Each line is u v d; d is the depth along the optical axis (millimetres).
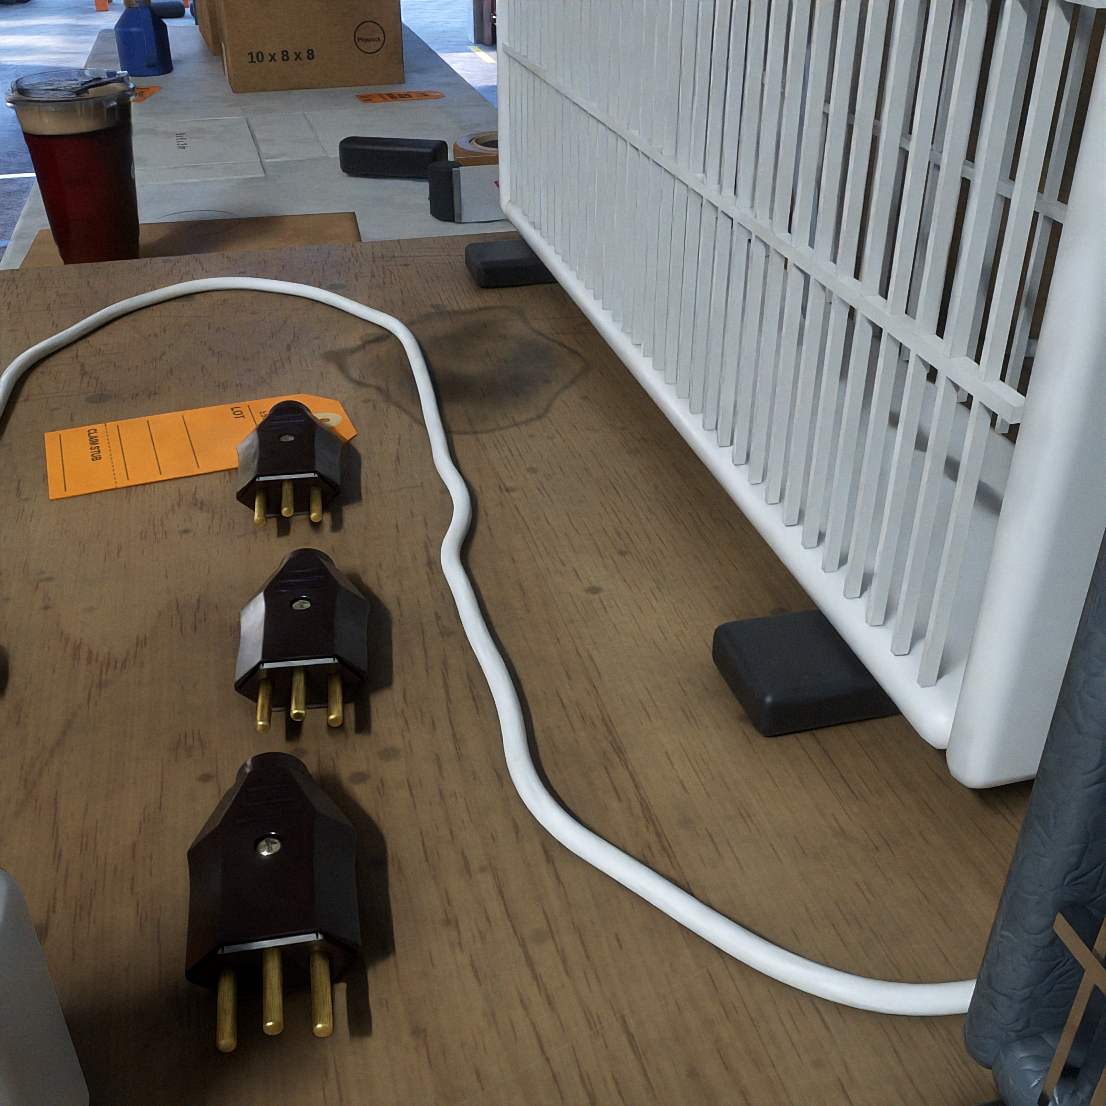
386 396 527
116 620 380
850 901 283
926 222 461
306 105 1644
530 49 606
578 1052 248
